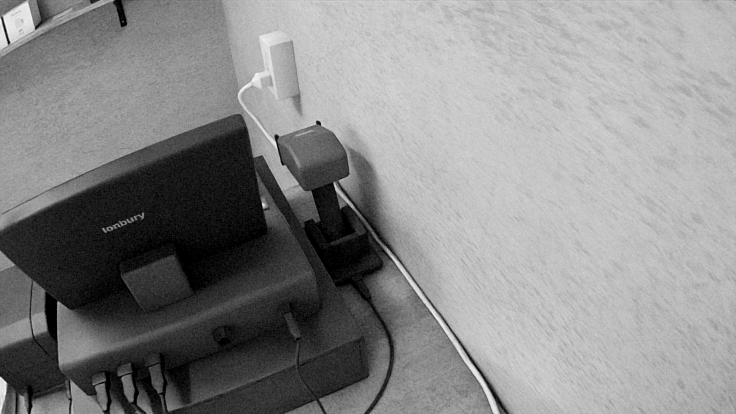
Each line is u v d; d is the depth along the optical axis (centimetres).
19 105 125.3
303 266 44.3
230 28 144.0
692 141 17.8
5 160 132.8
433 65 39.1
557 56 25.1
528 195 33.3
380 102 52.8
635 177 22.6
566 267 31.5
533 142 30.6
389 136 54.0
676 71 17.2
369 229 70.1
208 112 171.3
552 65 25.8
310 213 74.4
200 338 41.8
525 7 25.8
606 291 27.8
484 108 34.6
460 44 34.1
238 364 43.1
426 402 49.4
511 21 27.6
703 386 19.8
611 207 25.3
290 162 59.0
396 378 52.2
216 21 149.9
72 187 28.9
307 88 79.6
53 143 142.5
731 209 16.3
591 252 28.3
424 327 57.3
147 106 156.3
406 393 50.5
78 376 36.8
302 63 77.1
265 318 44.4
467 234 44.6
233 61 162.1
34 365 44.5
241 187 38.3
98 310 40.7
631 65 20.0
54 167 148.1
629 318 26.1
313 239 61.8
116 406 38.7
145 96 153.5
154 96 155.5
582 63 23.4
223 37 155.2
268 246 46.5
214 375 42.1
